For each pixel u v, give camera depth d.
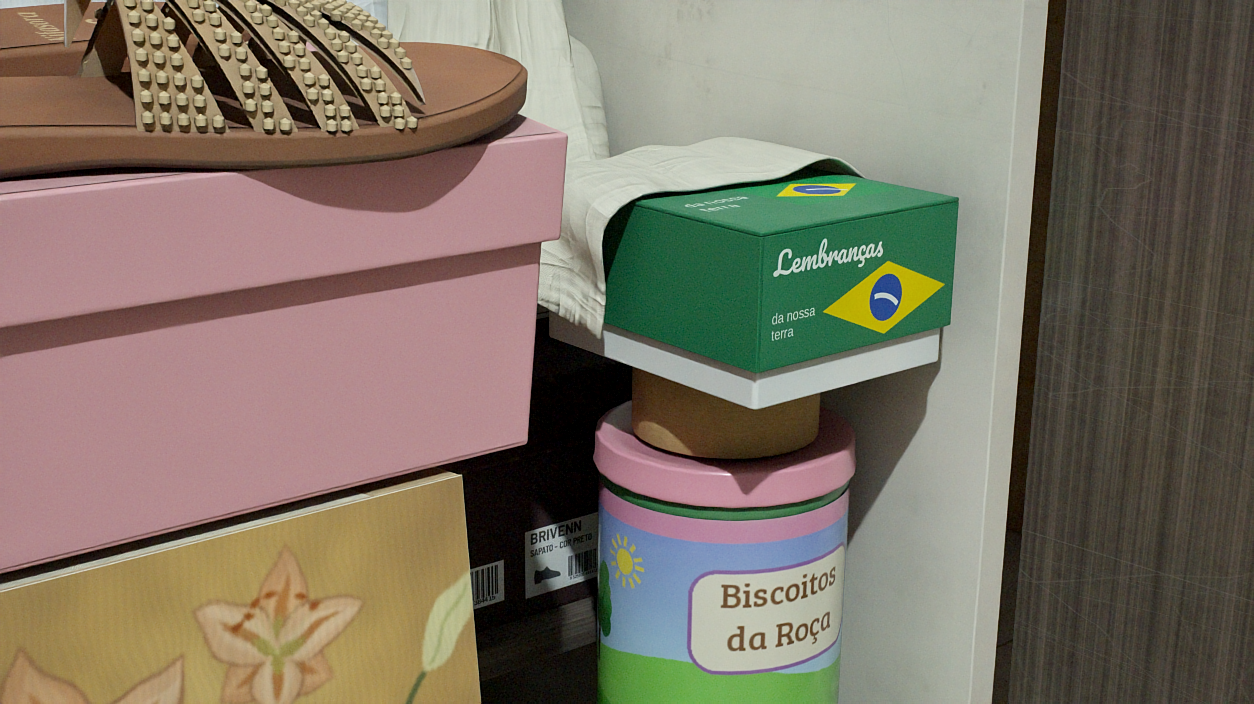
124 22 0.431
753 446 0.634
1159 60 0.565
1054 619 0.638
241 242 0.460
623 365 0.756
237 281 0.463
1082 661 0.632
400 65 0.475
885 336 0.614
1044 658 0.644
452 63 0.533
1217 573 0.586
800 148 0.701
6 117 0.435
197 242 0.452
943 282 0.629
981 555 0.662
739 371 0.584
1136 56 0.570
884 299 0.609
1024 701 0.655
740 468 0.628
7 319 0.425
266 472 0.496
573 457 0.755
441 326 0.519
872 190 0.633
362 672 0.524
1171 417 0.587
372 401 0.512
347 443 0.511
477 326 0.528
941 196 0.624
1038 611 0.642
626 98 0.784
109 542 0.471
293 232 0.469
